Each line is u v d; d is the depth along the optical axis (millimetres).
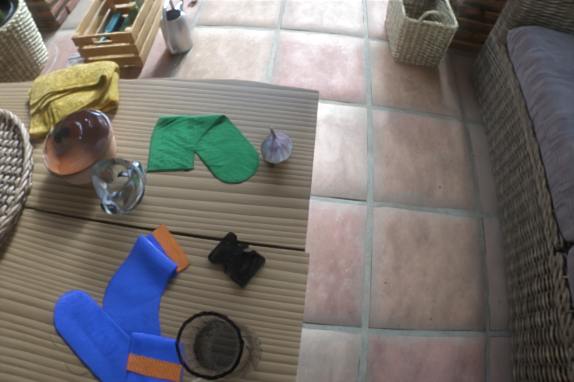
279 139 622
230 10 1692
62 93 704
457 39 1531
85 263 562
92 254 569
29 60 1443
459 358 950
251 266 559
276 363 493
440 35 1330
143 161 654
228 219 599
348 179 1242
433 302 1038
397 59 1503
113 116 706
